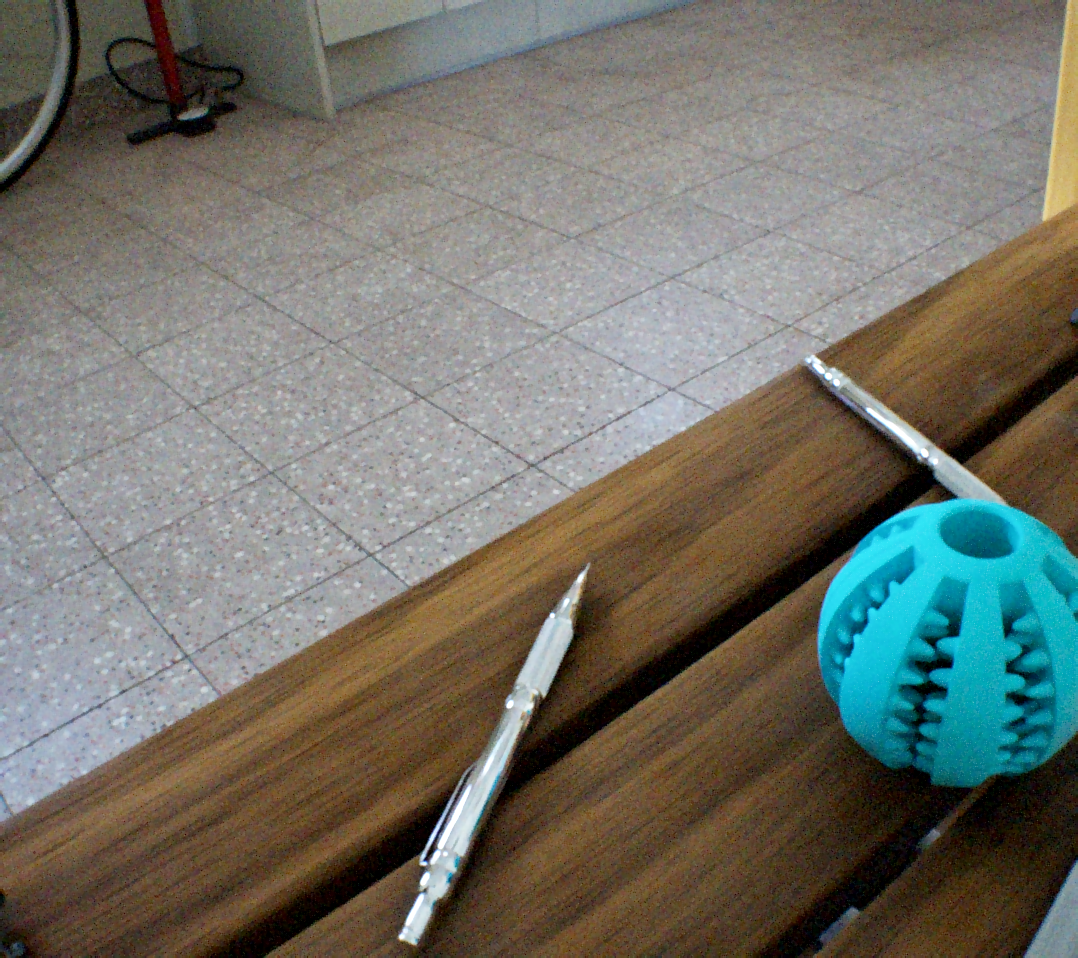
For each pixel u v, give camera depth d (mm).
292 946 261
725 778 290
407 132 2127
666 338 1389
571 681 324
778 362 1321
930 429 406
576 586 346
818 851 269
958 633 251
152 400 1394
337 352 1441
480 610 352
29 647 1039
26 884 280
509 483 1179
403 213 1794
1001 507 258
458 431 1266
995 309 473
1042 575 243
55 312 1644
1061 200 882
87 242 1860
